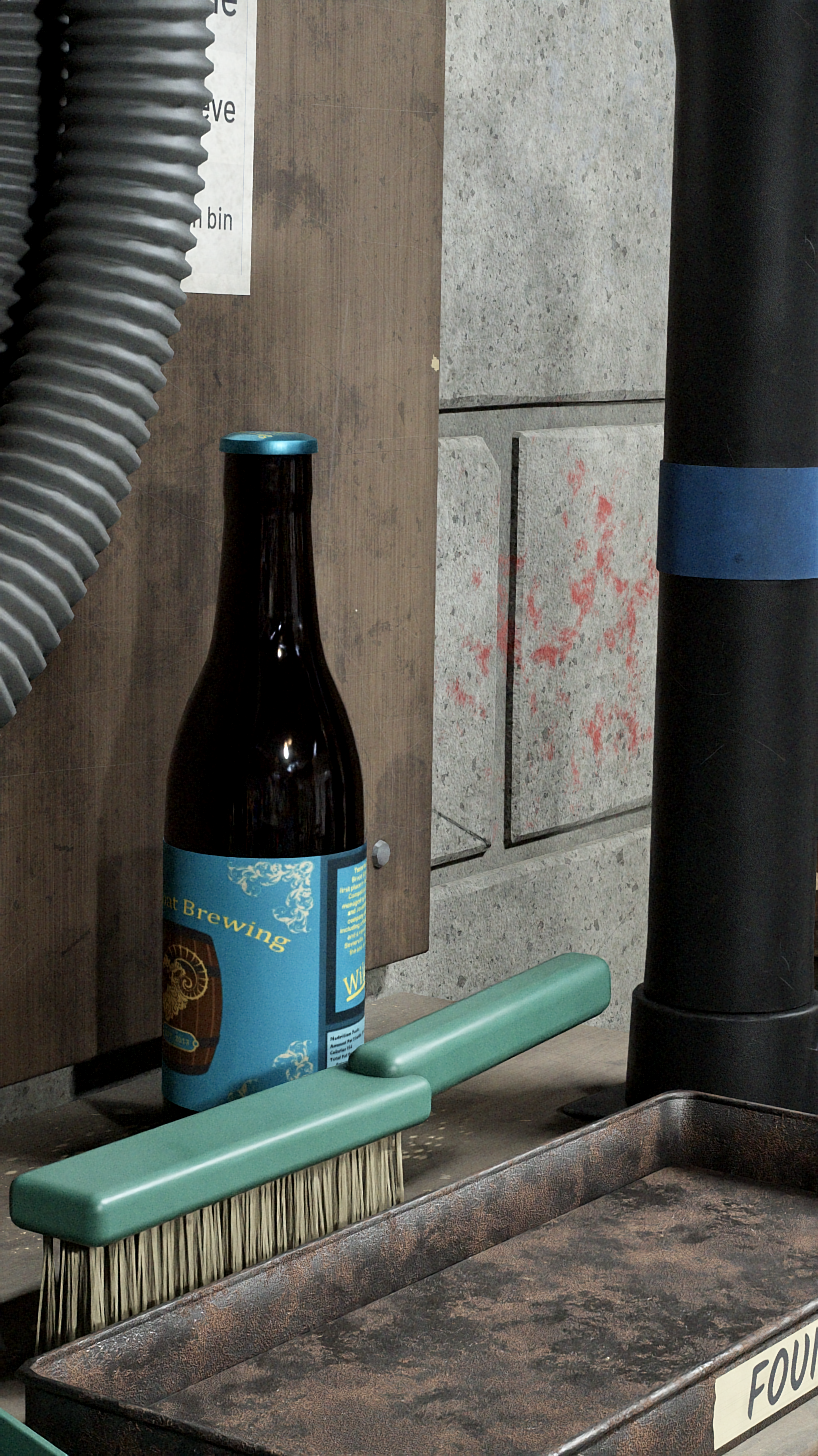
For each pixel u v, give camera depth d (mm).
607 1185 1005
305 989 1022
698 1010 1086
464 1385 830
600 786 1429
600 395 1395
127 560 1087
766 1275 926
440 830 1316
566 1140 980
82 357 838
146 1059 1159
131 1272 834
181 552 1113
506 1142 1074
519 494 1345
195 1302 824
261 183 1131
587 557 1398
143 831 1111
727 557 1059
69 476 830
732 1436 795
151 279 843
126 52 835
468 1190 934
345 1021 1036
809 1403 831
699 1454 782
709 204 1047
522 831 1374
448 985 1334
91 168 839
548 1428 800
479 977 1356
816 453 1063
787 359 1050
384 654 1231
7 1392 829
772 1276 925
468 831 1336
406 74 1202
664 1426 764
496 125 1298
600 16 1360
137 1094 1128
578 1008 1016
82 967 1090
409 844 1261
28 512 826
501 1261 935
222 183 1111
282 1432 795
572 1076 1164
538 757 1379
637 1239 958
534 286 1336
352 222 1182
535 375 1344
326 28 1155
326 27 1155
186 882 1024
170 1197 832
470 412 1312
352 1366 843
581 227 1365
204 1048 1027
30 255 869
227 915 1016
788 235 1043
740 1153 1027
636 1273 926
